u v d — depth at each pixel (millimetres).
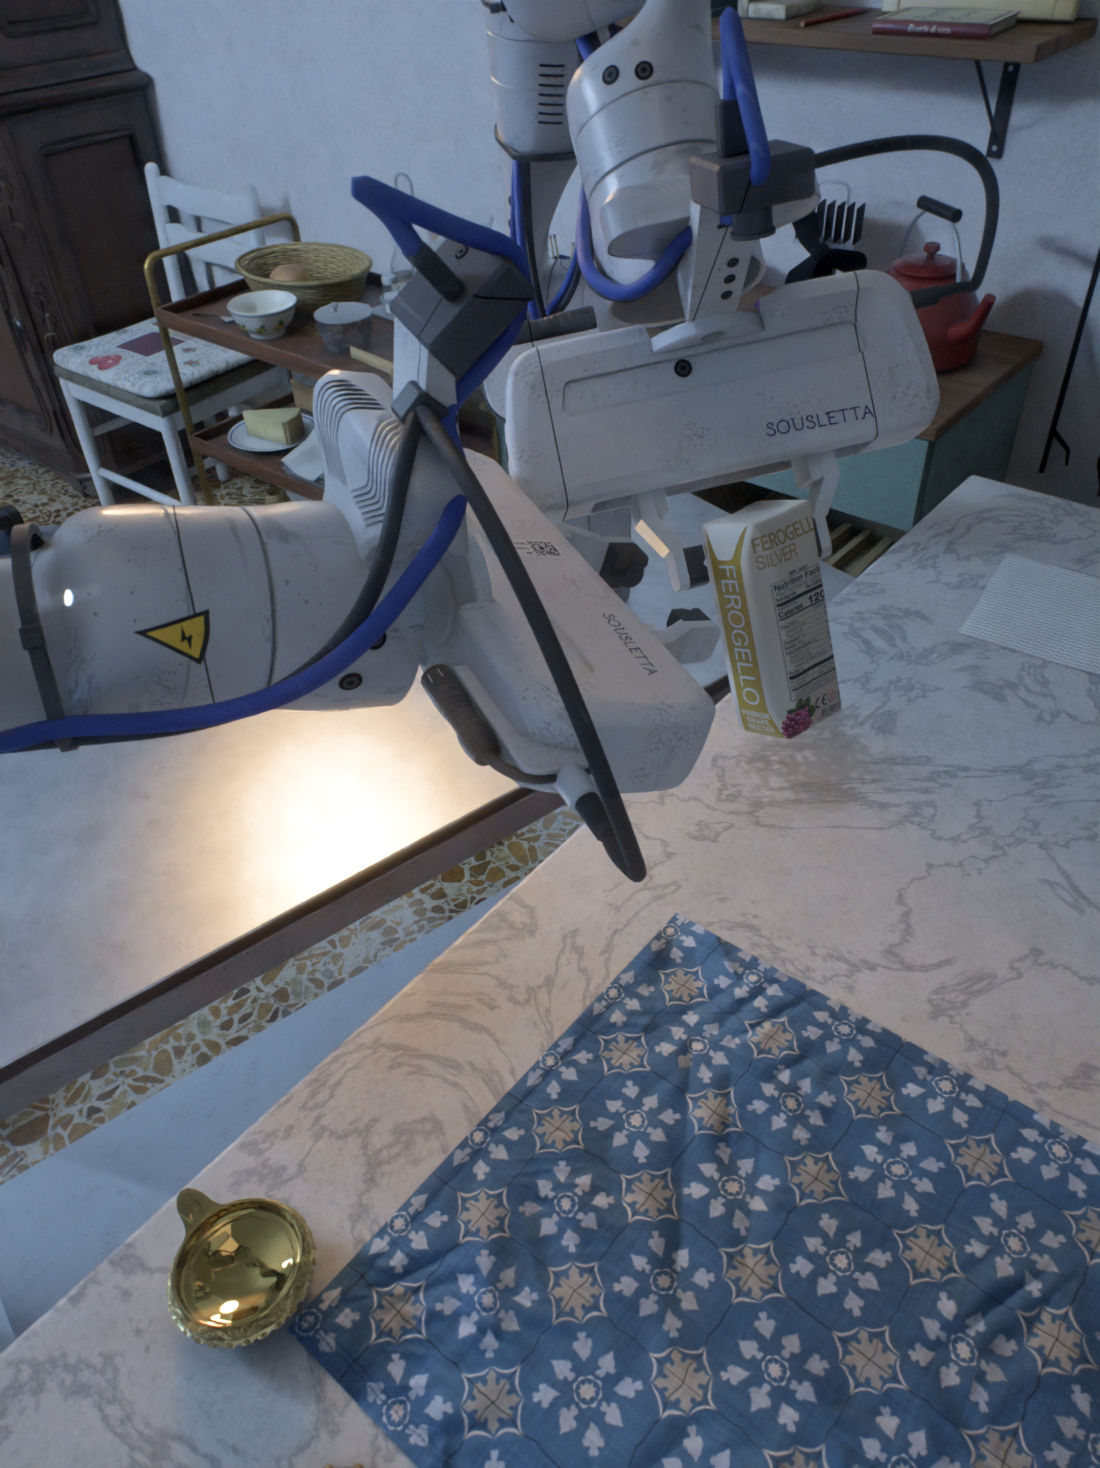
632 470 502
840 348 514
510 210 872
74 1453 497
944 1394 500
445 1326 529
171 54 2621
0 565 370
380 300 2193
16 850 901
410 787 941
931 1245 550
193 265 2992
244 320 2110
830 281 502
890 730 852
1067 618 955
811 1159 586
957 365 1603
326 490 392
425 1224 567
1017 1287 534
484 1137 603
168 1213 579
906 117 1666
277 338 2156
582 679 376
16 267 2716
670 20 490
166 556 342
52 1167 1254
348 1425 500
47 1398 514
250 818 919
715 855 758
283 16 2341
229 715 326
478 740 355
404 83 2228
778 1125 602
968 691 885
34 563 363
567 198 2119
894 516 1592
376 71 2258
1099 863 740
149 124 2770
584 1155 593
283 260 2368
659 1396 503
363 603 328
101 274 2826
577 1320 529
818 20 1529
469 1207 573
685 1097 617
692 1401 501
